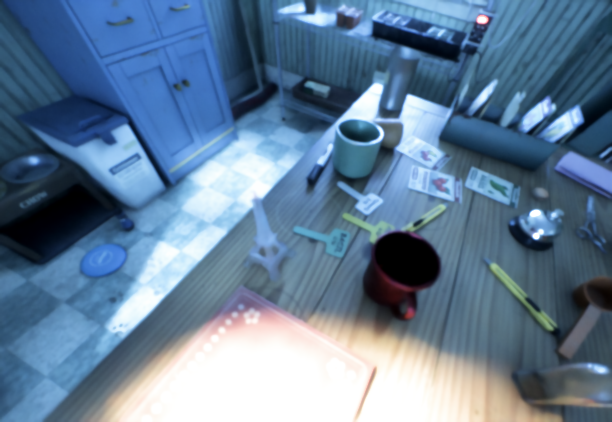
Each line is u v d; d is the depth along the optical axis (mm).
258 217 257
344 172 437
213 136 1493
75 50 881
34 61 981
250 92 2071
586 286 364
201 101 1324
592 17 1184
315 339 285
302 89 1860
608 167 590
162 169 1304
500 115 561
